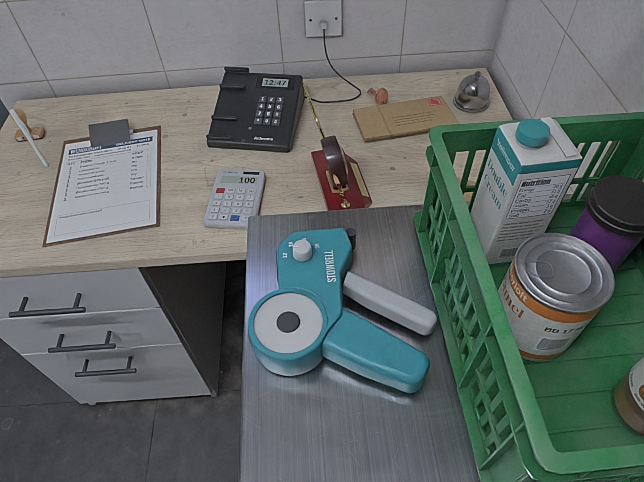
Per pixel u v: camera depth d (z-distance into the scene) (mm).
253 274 662
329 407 543
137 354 1176
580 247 518
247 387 561
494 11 1125
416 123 1071
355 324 558
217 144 1049
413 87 1180
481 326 446
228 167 1019
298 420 535
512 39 1092
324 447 516
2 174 1031
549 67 937
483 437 496
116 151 1059
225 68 1108
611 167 647
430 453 508
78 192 982
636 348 564
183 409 1451
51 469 1351
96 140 1072
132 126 1119
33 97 1220
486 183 588
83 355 1162
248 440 523
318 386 559
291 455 512
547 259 510
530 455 373
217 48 1153
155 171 1013
